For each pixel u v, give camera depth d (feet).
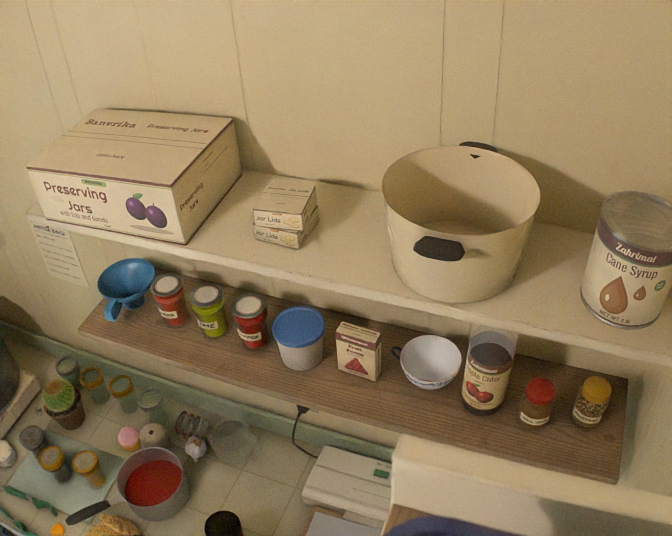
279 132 3.371
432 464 1.242
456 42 2.658
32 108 3.963
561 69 2.548
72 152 3.206
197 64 3.252
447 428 3.439
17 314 6.165
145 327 4.154
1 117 4.150
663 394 2.975
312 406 3.653
